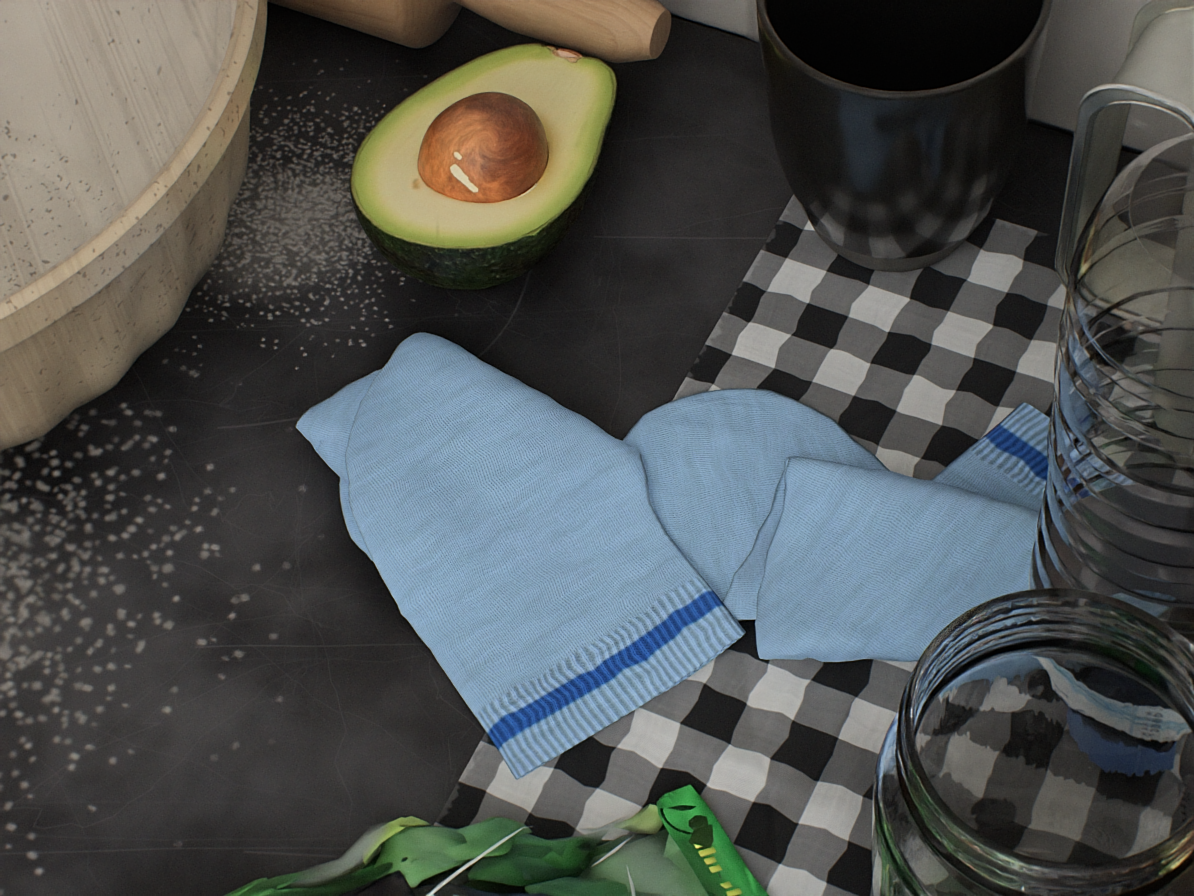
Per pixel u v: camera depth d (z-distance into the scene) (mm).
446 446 722
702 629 688
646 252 777
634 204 789
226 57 667
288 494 733
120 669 702
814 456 724
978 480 715
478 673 691
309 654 701
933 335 749
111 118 791
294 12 848
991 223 773
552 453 719
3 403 660
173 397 757
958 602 678
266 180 805
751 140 801
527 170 742
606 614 697
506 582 706
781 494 713
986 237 769
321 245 788
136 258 644
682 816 657
